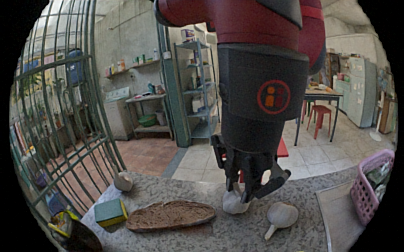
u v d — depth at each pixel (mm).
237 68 87
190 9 127
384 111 892
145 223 210
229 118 142
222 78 131
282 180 136
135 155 2045
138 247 162
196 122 2549
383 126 940
